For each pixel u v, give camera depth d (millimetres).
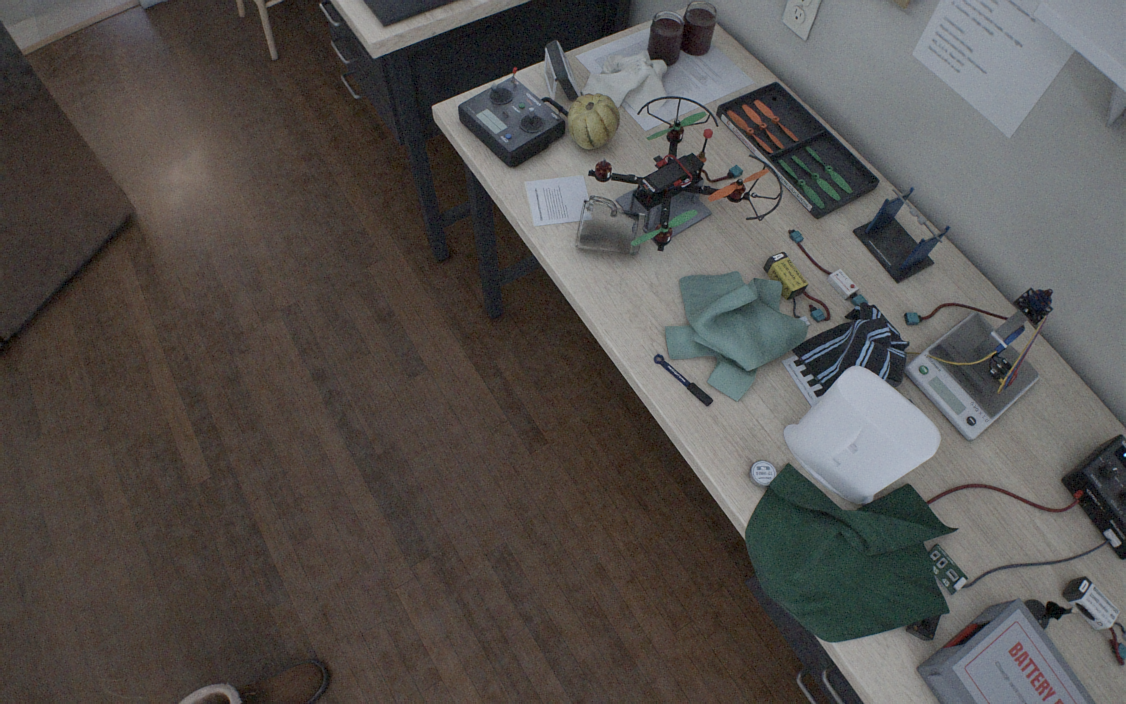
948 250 1146
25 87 1508
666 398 997
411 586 1585
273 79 2346
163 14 2519
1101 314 971
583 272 1094
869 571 889
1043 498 946
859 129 1229
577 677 1509
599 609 1578
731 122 1237
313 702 1454
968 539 915
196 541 1607
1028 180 979
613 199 1165
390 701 1469
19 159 1586
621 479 1724
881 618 858
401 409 1789
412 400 1802
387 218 2075
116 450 1702
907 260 1083
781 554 891
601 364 1873
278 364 1835
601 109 1136
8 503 1619
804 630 993
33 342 1835
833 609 866
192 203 2079
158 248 1997
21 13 2543
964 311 1090
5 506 1615
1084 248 948
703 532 1671
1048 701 755
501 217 2093
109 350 1833
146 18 2508
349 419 1770
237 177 2132
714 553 1648
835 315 1075
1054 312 1047
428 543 1633
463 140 1215
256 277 1960
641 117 1257
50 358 1814
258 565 1590
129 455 1697
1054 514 935
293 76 2355
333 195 2109
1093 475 909
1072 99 856
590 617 1570
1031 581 889
